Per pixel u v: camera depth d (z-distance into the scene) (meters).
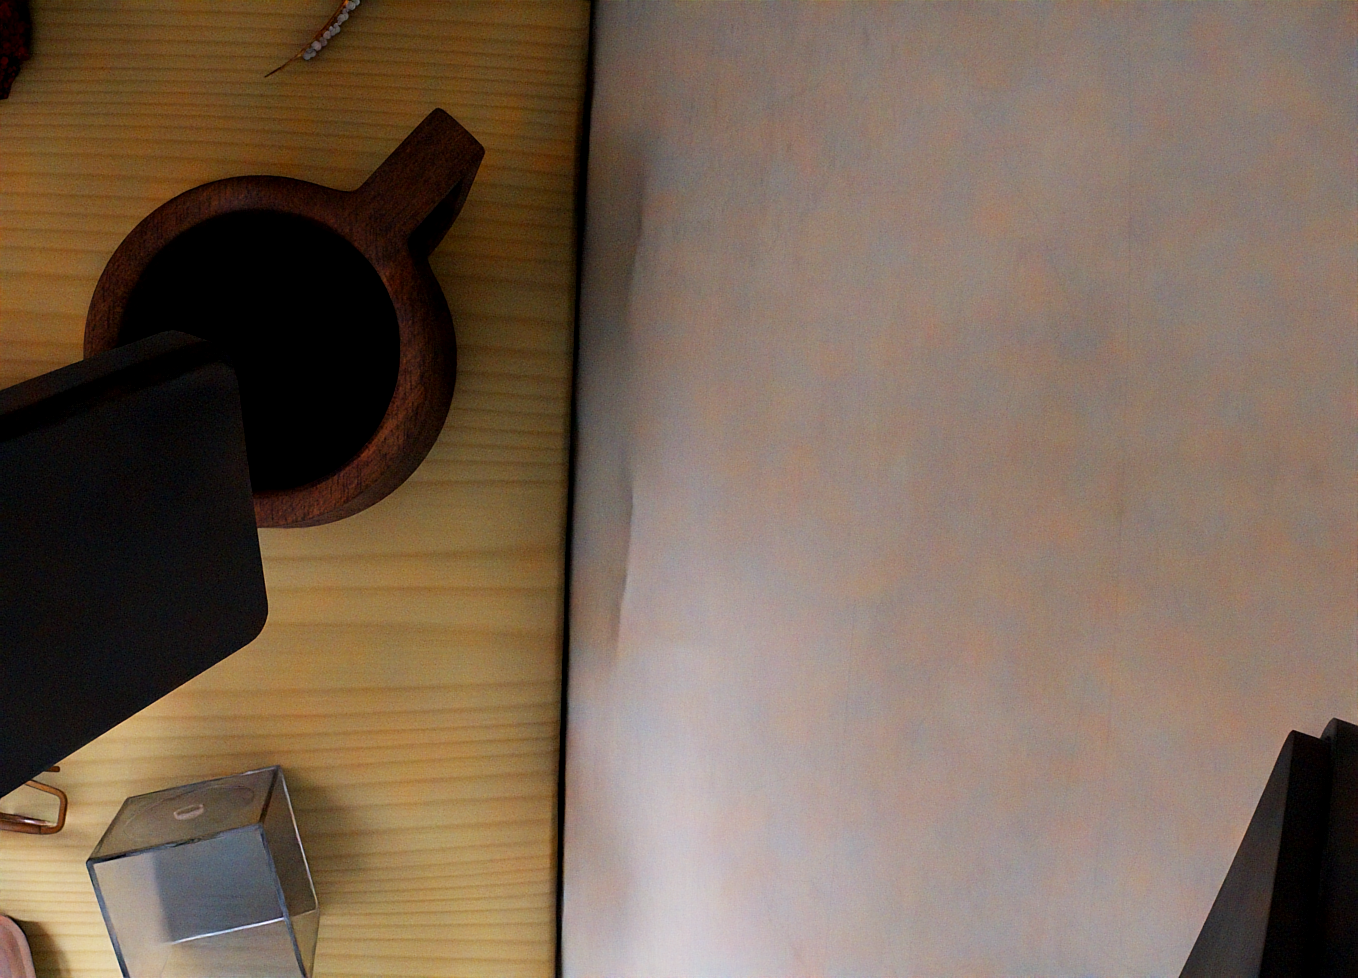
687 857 0.317
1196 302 0.116
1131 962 0.122
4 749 0.083
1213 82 0.112
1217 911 0.061
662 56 0.377
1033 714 0.146
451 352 0.428
